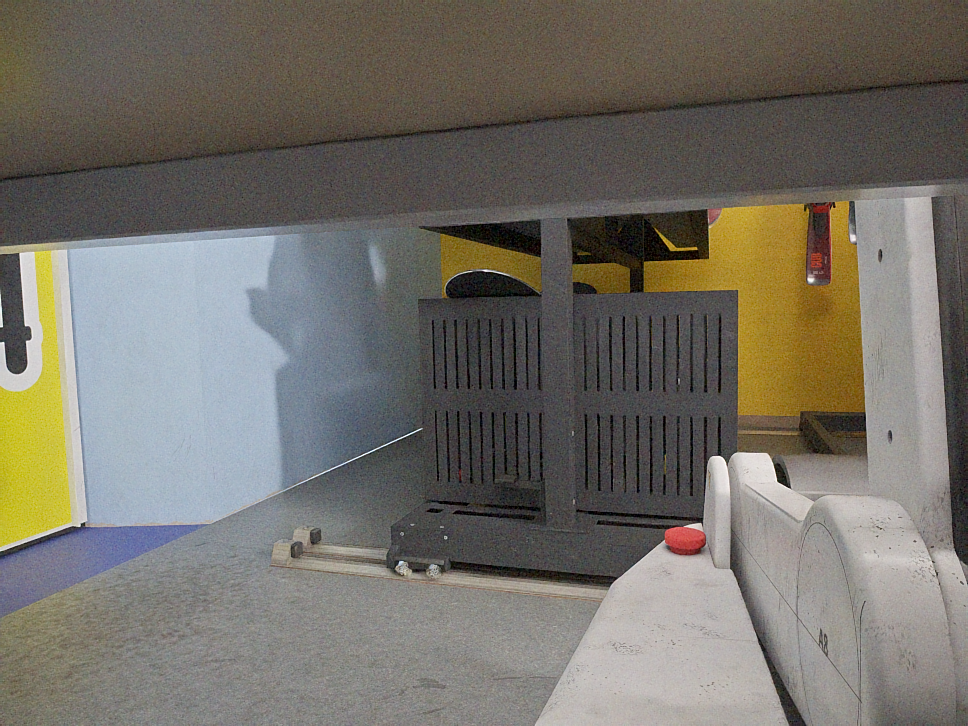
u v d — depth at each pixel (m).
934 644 0.295
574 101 0.230
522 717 1.054
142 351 2.012
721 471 0.662
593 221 2.723
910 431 0.341
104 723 1.057
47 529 1.923
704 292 1.582
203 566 1.716
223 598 1.521
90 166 0.307
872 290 0.395
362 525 2.015
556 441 1.575
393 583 1.585
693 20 0.164
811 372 3.300
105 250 1.985
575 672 0.472
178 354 2.016
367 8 0.153
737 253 3.357
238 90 0.208
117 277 1.993
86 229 0.313
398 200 0.269
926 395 0.330
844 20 0.165
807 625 0.408
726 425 1.593
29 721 1.064
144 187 0.302
